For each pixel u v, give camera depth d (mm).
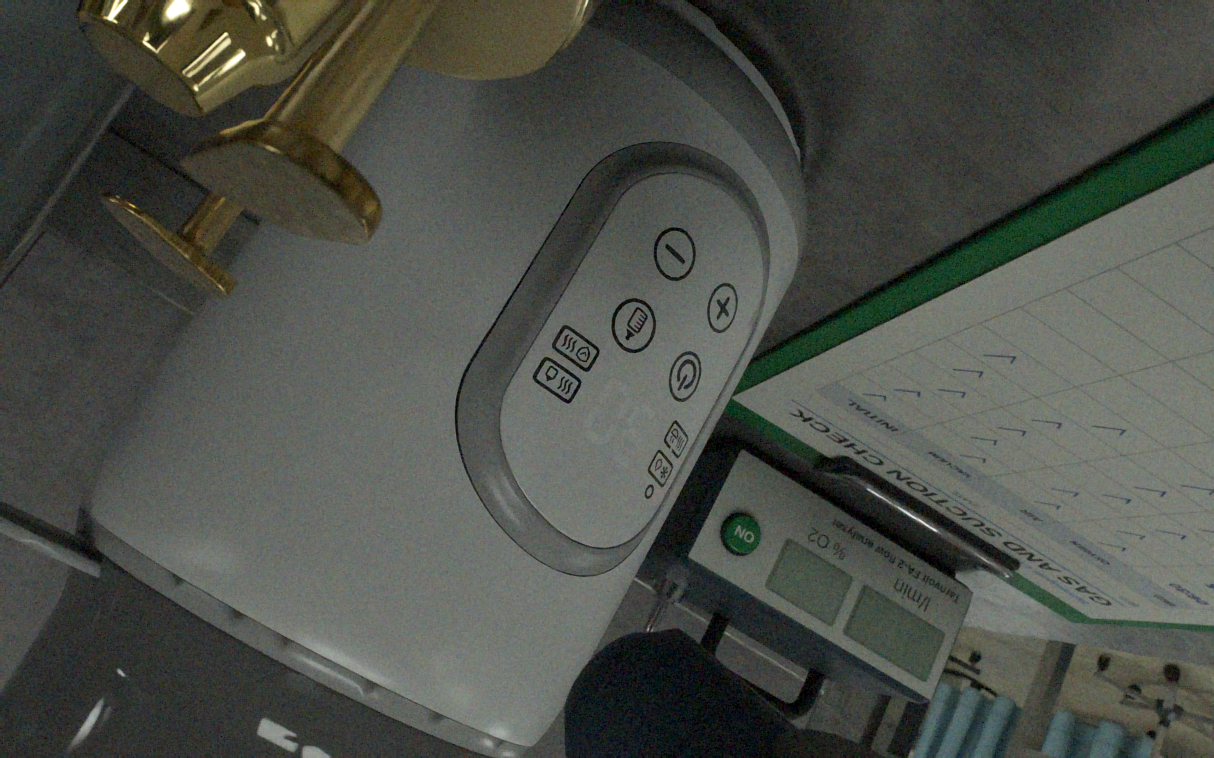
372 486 158
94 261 508
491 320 168
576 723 80
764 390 372
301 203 77
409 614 158
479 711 169
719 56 195
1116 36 160
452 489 162
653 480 188
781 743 70
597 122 180
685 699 75
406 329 165
